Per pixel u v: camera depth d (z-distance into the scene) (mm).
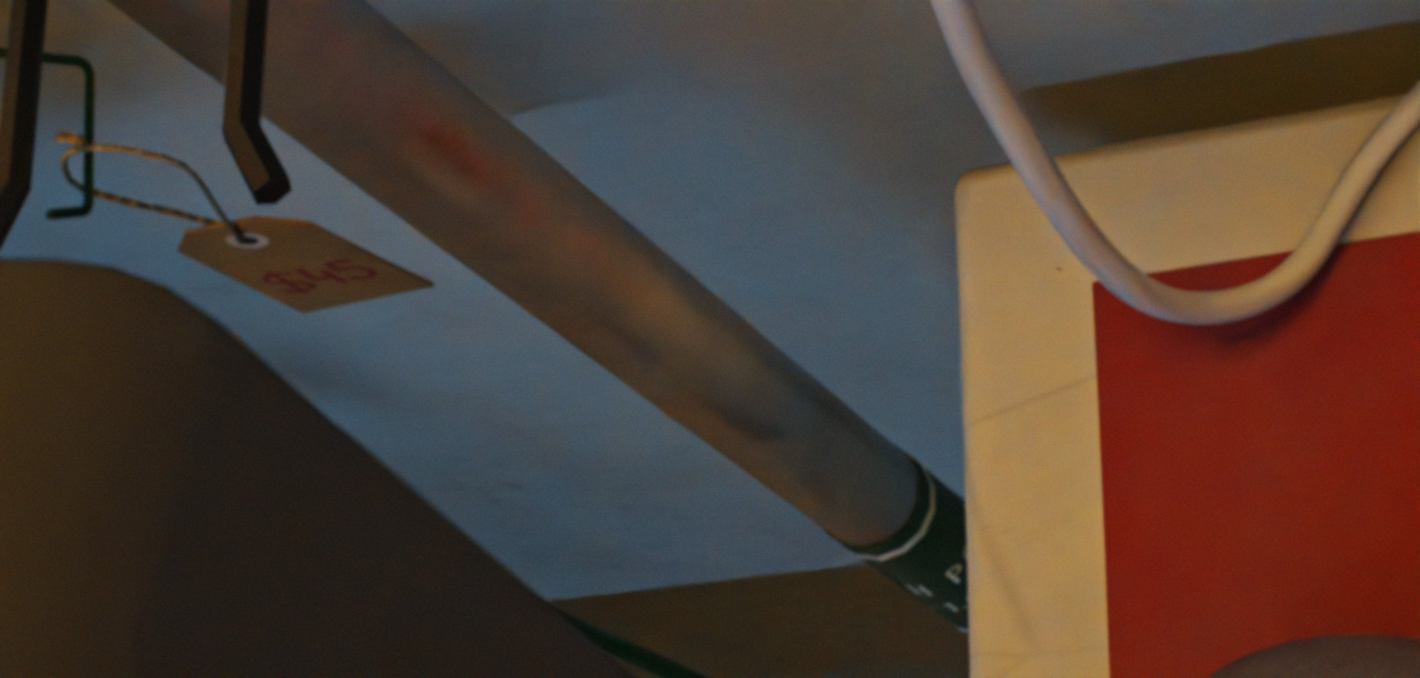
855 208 648
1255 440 522
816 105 589
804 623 1082
